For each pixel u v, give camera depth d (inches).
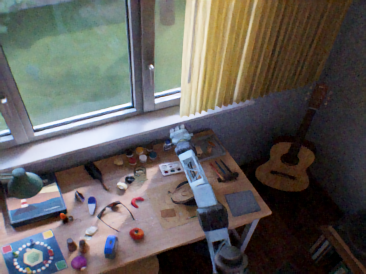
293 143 115.19
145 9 75.79
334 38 97.09
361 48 97.50
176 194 94.76
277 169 122.74
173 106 102.91
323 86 104.12
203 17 76.51
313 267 112.84
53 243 88.75
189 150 87.20
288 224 126.06
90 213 93.14
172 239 90.56
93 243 89.27
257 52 89.59
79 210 94.02
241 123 115.24
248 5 79.16
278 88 104.62
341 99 109.70
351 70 102.80
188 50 82.87
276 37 89.10
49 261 86.28
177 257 118.21
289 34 90.15
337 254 107.99
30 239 86.99
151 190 97.88
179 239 90.63
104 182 97.30
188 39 79.33
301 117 125.35
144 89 92.80
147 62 86.01
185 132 93.45
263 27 84.14
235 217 94.49
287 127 126.94
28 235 89.81
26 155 92.02
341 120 112.57
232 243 121.52
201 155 104.82
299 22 88.30
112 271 97.45
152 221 93.04
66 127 94.93
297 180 123.00
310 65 100.98
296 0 81.79
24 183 76.20
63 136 95.73
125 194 97.07
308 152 115.80
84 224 91.93
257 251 120.29
